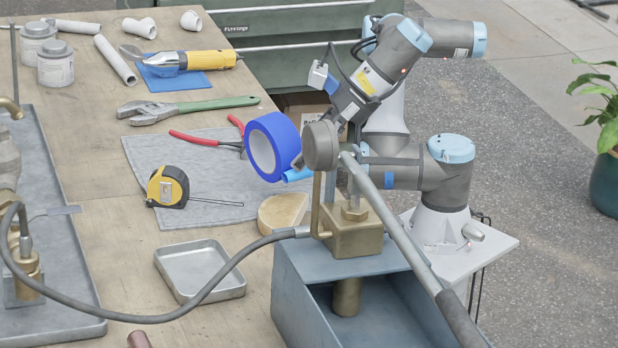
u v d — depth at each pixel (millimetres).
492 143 4353
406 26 1947
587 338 3302
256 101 2478
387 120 2232
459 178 2230
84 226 2020
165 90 2517
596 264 3648
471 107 4623
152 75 2582
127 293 1850
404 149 2232
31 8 5327
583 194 4042
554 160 4257
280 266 1731
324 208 1709
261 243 1692
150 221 2045
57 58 2481
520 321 3359
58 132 2326
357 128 2220
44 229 1997
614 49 5208
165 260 1931
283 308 1739
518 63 5048
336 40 3616
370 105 1974
